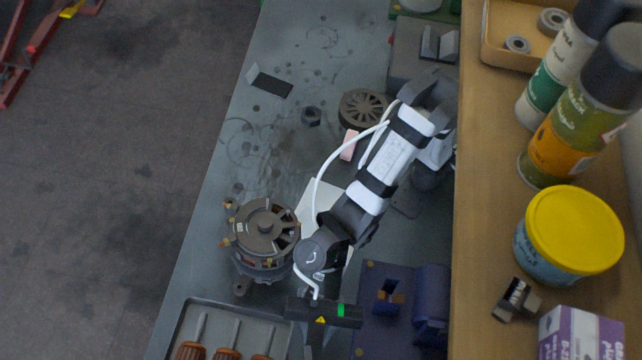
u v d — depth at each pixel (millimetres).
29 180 2136
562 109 536
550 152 569
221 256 1099
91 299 1909
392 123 842
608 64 468
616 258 513
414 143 827
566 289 558
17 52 2476
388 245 1144
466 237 580
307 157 1245
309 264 853
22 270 1943
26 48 2214
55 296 1904
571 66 572
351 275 1101
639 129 643
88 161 2204
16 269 1943
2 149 2200
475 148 645
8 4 2630
